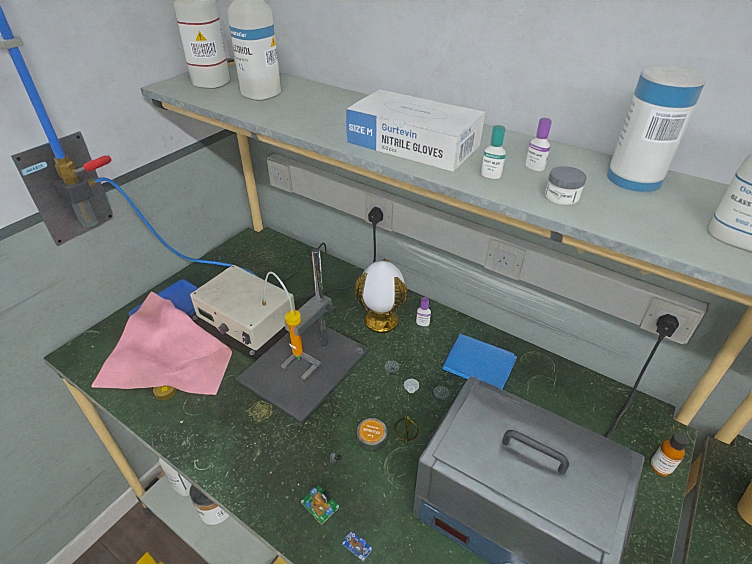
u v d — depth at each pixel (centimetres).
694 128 82.2
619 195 77.3
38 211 109.0
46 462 134.6
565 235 73.7
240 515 90.0
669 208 74.4
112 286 131.7
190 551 157.7
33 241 110.5
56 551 149.1
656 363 110.2
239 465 97.5
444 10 95.6
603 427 104.4
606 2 79.9
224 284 127.3
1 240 104.9
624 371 116.3
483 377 113.1
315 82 117.6
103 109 112.7
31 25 95.4
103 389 111.6
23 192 105.1
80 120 109.4
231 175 152.5
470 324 127.9
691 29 75.6
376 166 85.5
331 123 98.8
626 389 112.1
